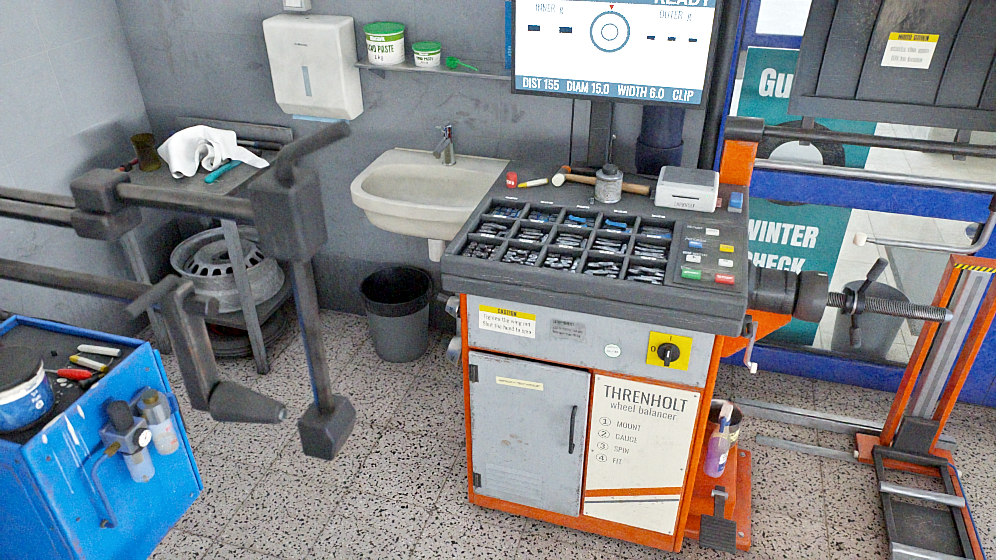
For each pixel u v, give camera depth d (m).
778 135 1.969
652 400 1.833
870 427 2.555
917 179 1.985
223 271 2.796
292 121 2.774
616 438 1.938
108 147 2.800
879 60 1.856
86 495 1.352
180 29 2.706
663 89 1.914
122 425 1.349
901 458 2.393
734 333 1.608
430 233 2.365
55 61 2.518
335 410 1.144
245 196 3.042
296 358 2.953
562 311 1.772
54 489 1.277
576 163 2.162
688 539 2.189
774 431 2.571
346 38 2.442
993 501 2.298
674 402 1.815
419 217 2.308
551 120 2.460
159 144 2.737
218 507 2.311
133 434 1.362
